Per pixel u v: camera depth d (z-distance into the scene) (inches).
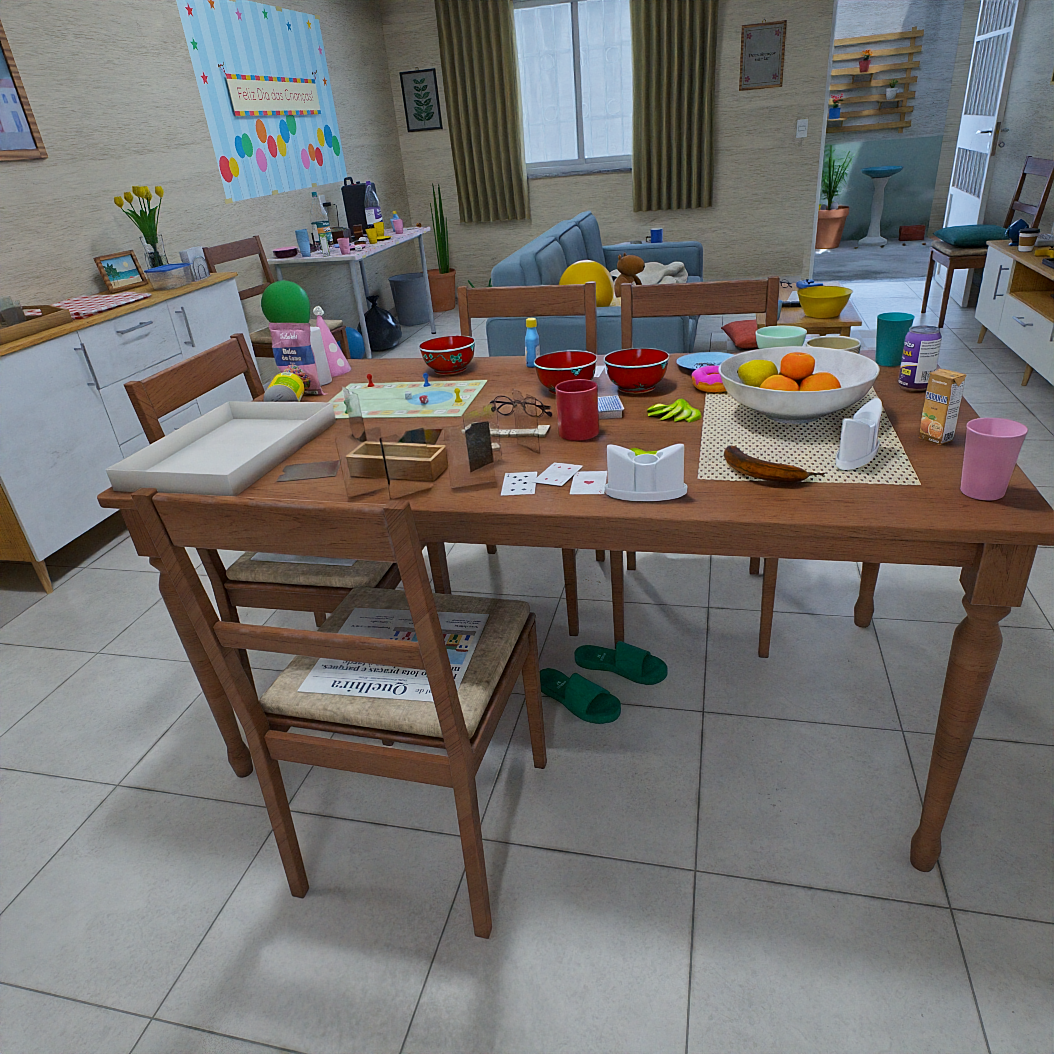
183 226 147.65
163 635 91.46
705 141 218.22
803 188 222.06
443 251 238.74
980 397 138.31
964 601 45.12
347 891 58.04
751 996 48.72
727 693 74.10
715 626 83.85
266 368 176.40
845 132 283.61
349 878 59.05
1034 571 88.08
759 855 57.83
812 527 42.68
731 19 206.57
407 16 224.51
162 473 53.28
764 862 57.26
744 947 51.60
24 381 96.11
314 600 67.75
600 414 60.08
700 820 61.13
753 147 219.98
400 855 60.55
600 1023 48.03
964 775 62.90
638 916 54.25
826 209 289.29
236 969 53.24
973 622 45.20
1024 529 40.15
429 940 53.95
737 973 50.09
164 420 120.94
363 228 201.26
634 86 216.06
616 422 59.33
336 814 64.81
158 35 139.32
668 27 208.40
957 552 43.48
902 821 59.45
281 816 54.25
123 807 67.54
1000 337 149.91
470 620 58.04
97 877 61.12
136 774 71.04
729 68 212.08
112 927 57.00
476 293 86.33
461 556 102.43
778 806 61.70
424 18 223.73
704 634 82.74
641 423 58.68
